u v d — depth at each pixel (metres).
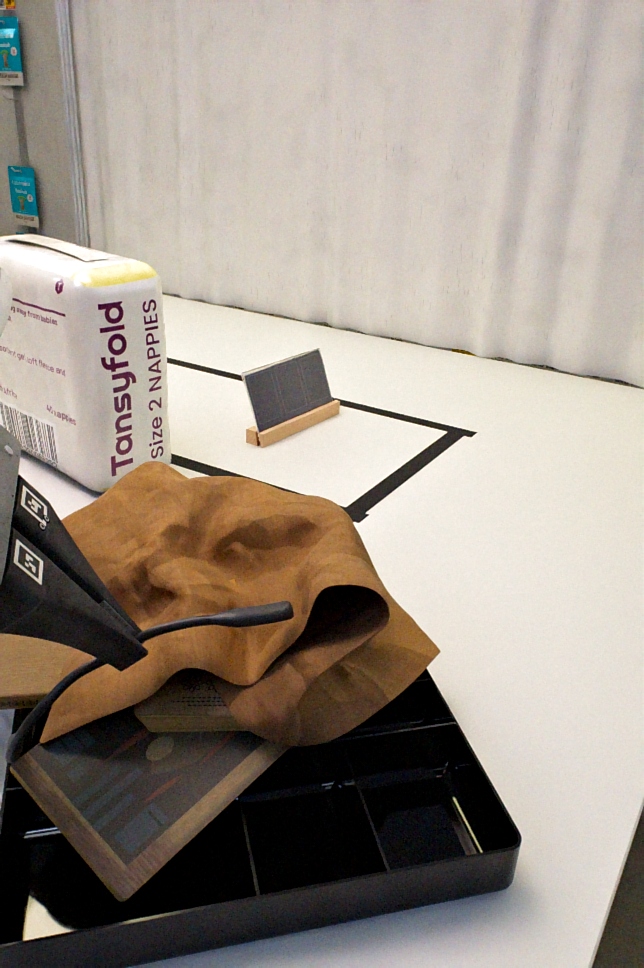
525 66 1.231
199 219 1.681
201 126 1.596
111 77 1.660
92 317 0.778
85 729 0.466
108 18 1.613
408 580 0.742
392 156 1.397
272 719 0.450
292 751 0.492
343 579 0.442
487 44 1.256
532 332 1.379
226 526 0.544
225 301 1.717
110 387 0.812
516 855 0.435
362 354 1.415
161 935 0.391
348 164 1.447
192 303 1.715
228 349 1.409
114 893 0.407
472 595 0.723
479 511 0.876
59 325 0.796
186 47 1.543
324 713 0.464
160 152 1.664
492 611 0.702
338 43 1.392
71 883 0.440
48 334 0.813
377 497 0.897
